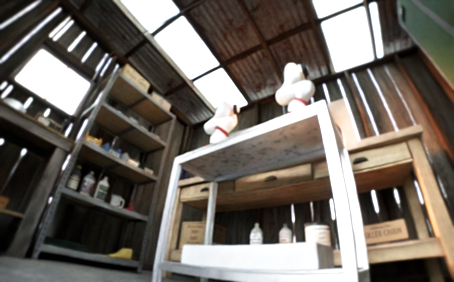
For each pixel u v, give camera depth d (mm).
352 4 1838
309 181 1359
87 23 2244
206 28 2308
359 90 2150
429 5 902
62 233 1542
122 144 2415
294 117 954
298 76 1341
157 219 2566
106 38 2462
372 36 1939
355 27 2046
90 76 2158
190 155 1351
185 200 1911
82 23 2142
